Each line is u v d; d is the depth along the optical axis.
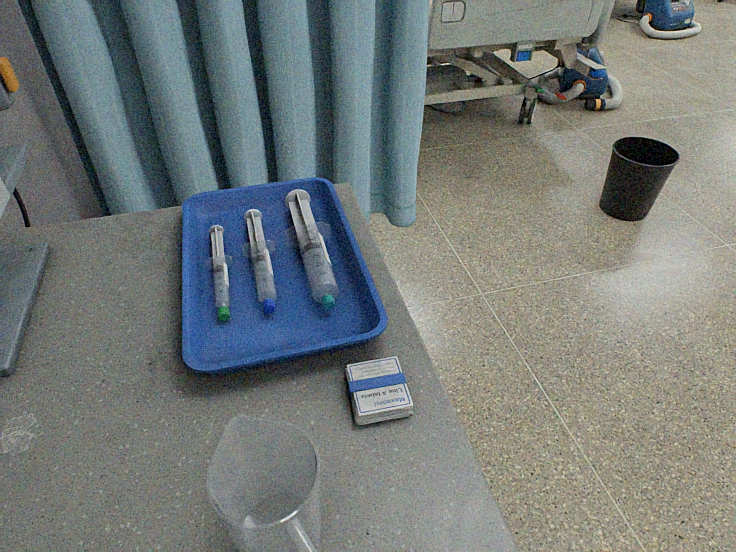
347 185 0.758
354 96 1.325
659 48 4.012
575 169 2.583
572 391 1.566
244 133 1.327
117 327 0.541
